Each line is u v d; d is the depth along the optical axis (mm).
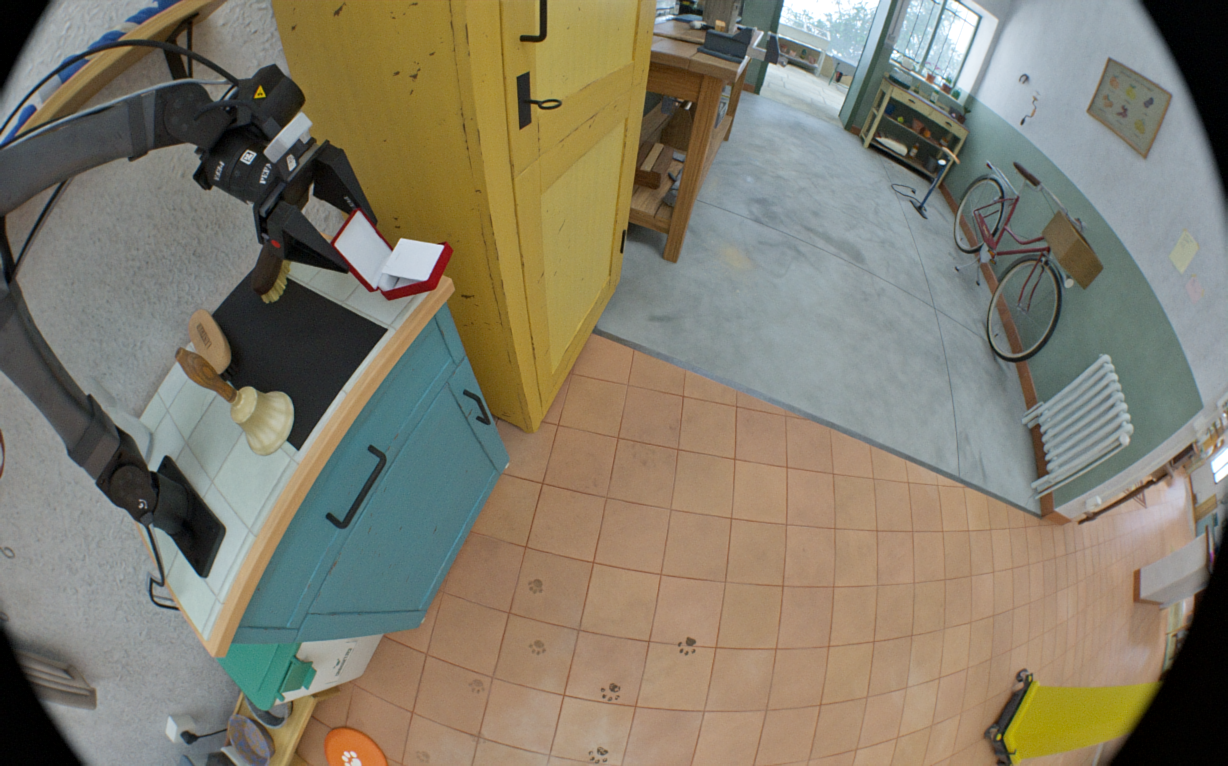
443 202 518
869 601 910
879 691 721
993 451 1208
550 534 1042
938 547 988
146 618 280
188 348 391
